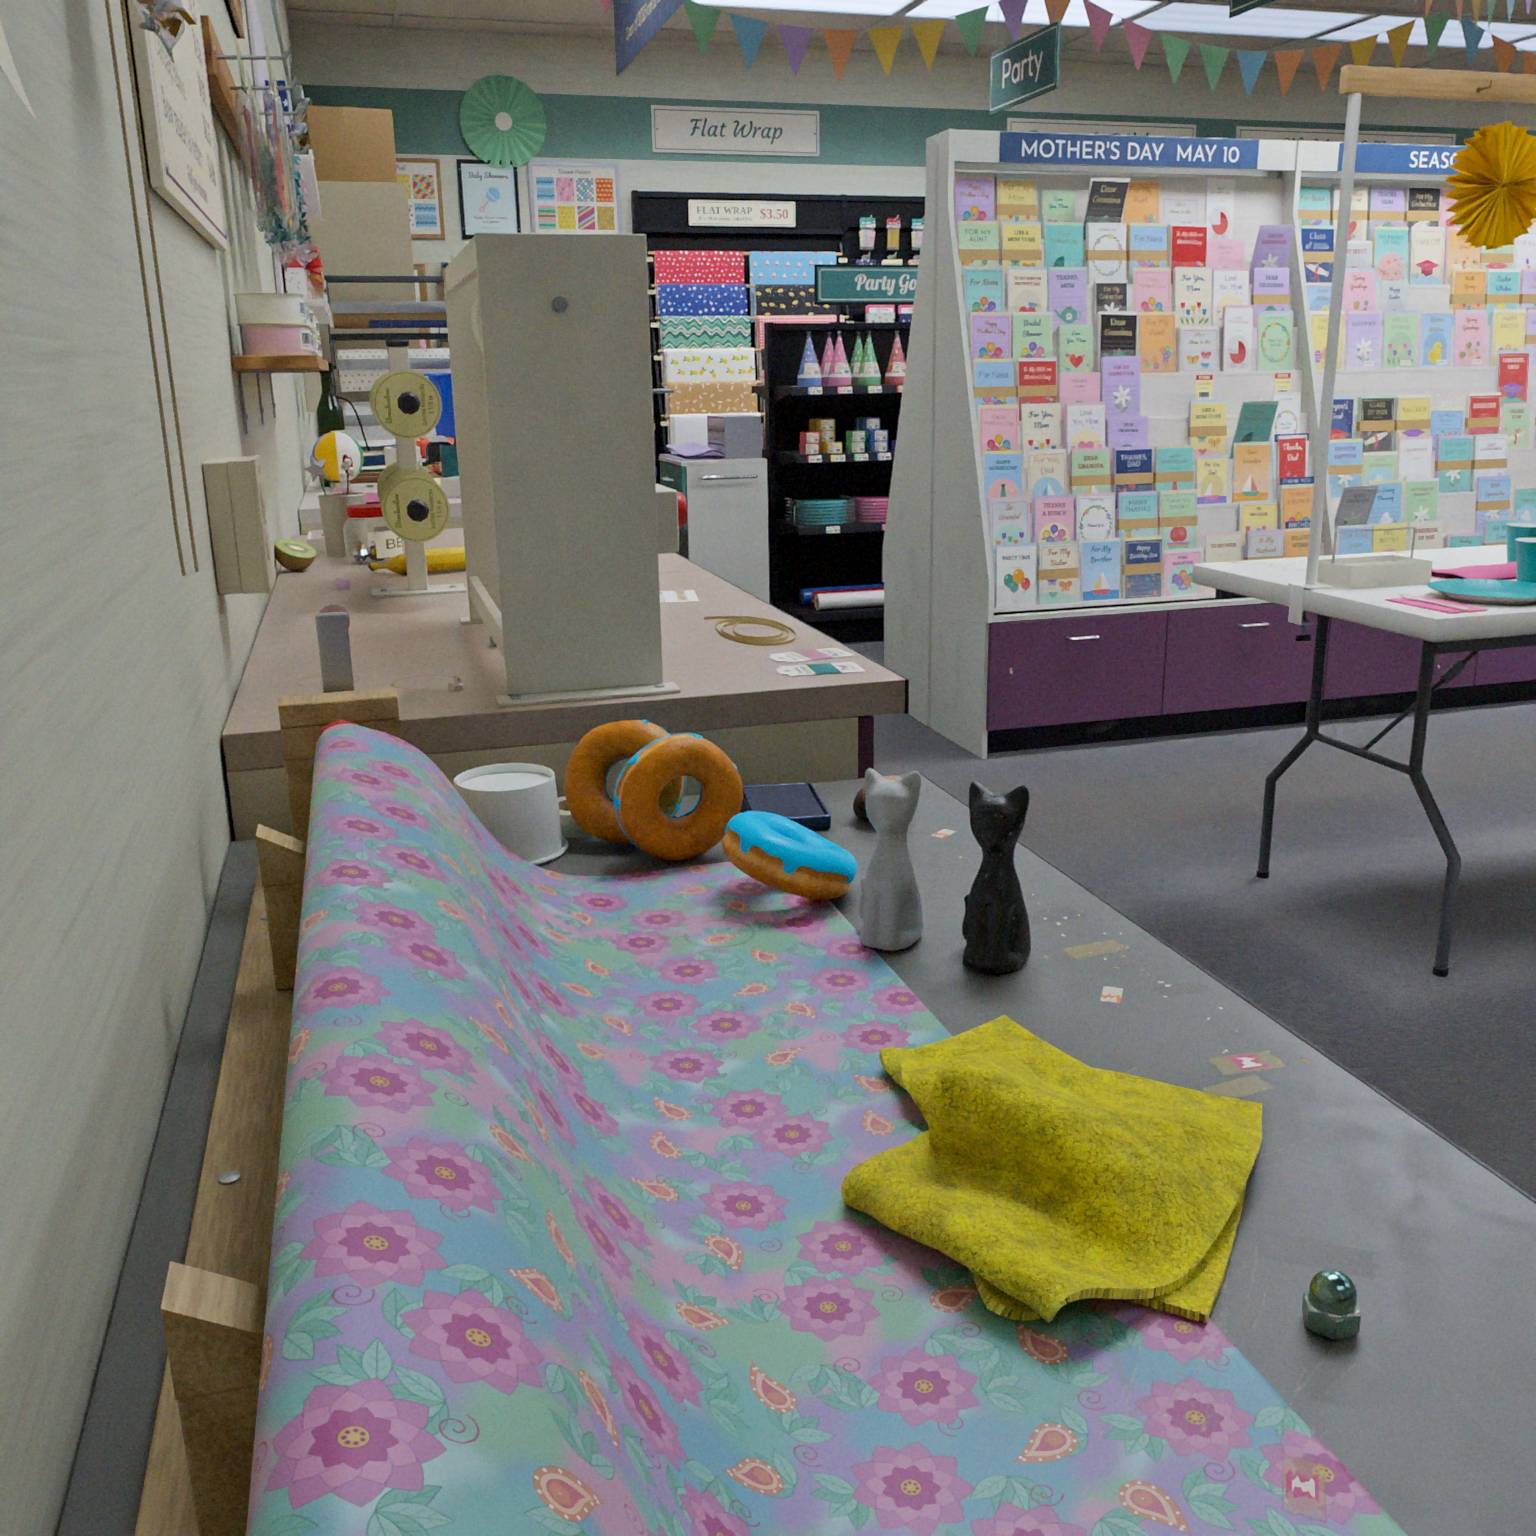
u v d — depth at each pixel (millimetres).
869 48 7871
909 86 8036
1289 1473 462
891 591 4926
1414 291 4670
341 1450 305
